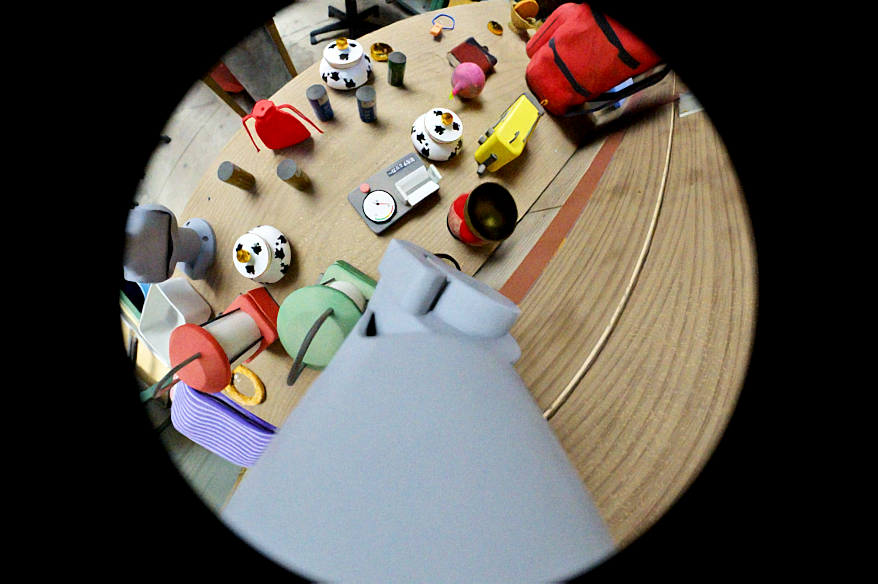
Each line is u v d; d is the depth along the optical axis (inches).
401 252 2.08
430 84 10.20
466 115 11.67
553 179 16.03
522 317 8.27
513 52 10.96
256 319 8.20
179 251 5.54
